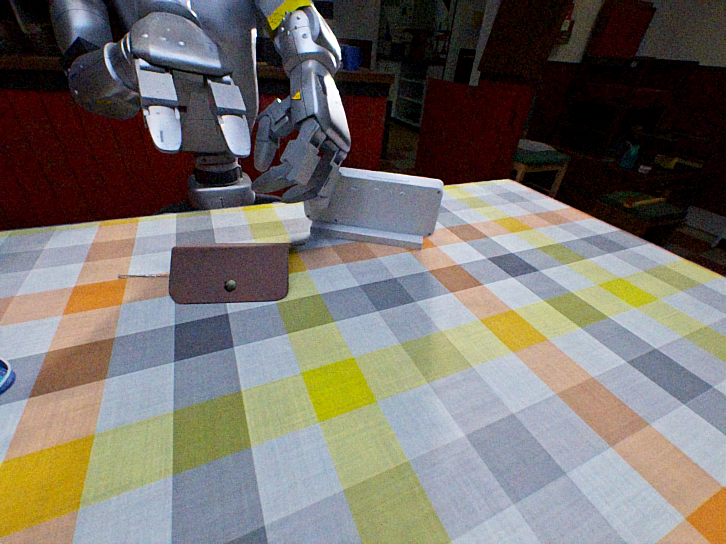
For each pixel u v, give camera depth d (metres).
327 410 0.248
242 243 0.417
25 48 1.231
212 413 0.240
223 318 0.321
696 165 2.448
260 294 0.345
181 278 0.338
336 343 0.304
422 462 0.222
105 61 0.399
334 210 0.460
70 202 1.412
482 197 0.639
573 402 0.268
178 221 0.478
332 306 0.346
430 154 2.878
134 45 0.285
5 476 0.199
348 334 0.315
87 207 1.446
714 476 0.227
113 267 0.377
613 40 2.458
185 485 0.201
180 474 0.206
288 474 0.210
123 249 0.409
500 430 0.244
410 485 0.209
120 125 1.332
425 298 0.368
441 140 2.715
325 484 0.207
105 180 1.415
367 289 0.374
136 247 0.414
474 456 0.227
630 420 0.258
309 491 0.203
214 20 0.514
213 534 0.182
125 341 0.290
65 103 1.233
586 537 0.193
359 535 0.186
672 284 0.425
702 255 2.247
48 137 1.268
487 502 0.204
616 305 0.380
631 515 0.204
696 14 2.413
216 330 0.308
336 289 0.371
